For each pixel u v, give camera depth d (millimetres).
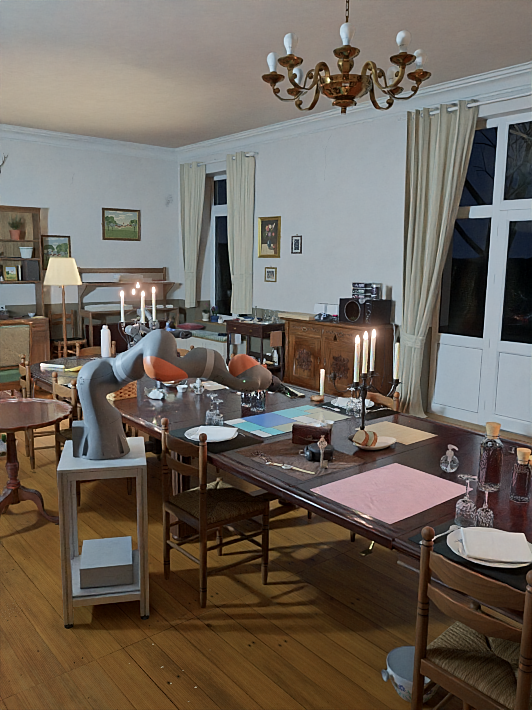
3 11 4249
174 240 10025
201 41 4803
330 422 3296
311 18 4307
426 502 2287
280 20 4352
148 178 9577
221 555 3406
